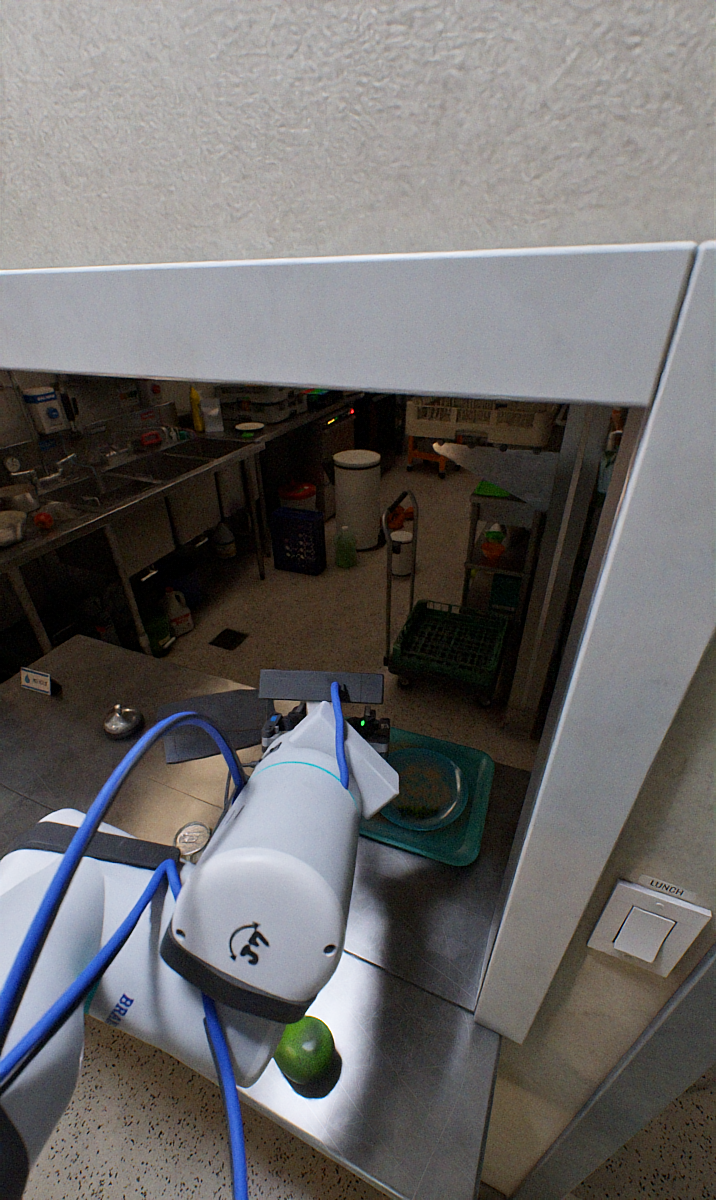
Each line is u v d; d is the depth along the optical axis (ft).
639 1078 1.886
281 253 0.935
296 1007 0.906
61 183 1.037
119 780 0.754
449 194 0.791
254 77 0.814
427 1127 1.928
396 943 2.467
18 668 7.886
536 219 0.764
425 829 2.902
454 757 3.406
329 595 11.029
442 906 2.609
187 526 9.088
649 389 0.779
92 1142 4.020
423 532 13.725
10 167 1.064
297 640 9.653
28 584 8.775
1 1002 0.641
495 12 0.672
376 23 0.724
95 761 3.450
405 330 0.876
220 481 9.719
